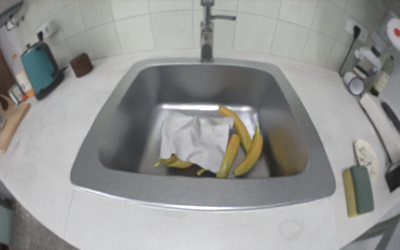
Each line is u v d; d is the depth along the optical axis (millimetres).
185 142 373
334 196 170
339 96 351
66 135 253
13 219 503
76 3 290
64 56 469
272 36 433
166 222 167
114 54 508
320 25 346
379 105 249
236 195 188
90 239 137
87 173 201
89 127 268
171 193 191
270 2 334
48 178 185
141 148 409
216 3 364
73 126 270
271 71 401
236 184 198
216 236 156
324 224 145
